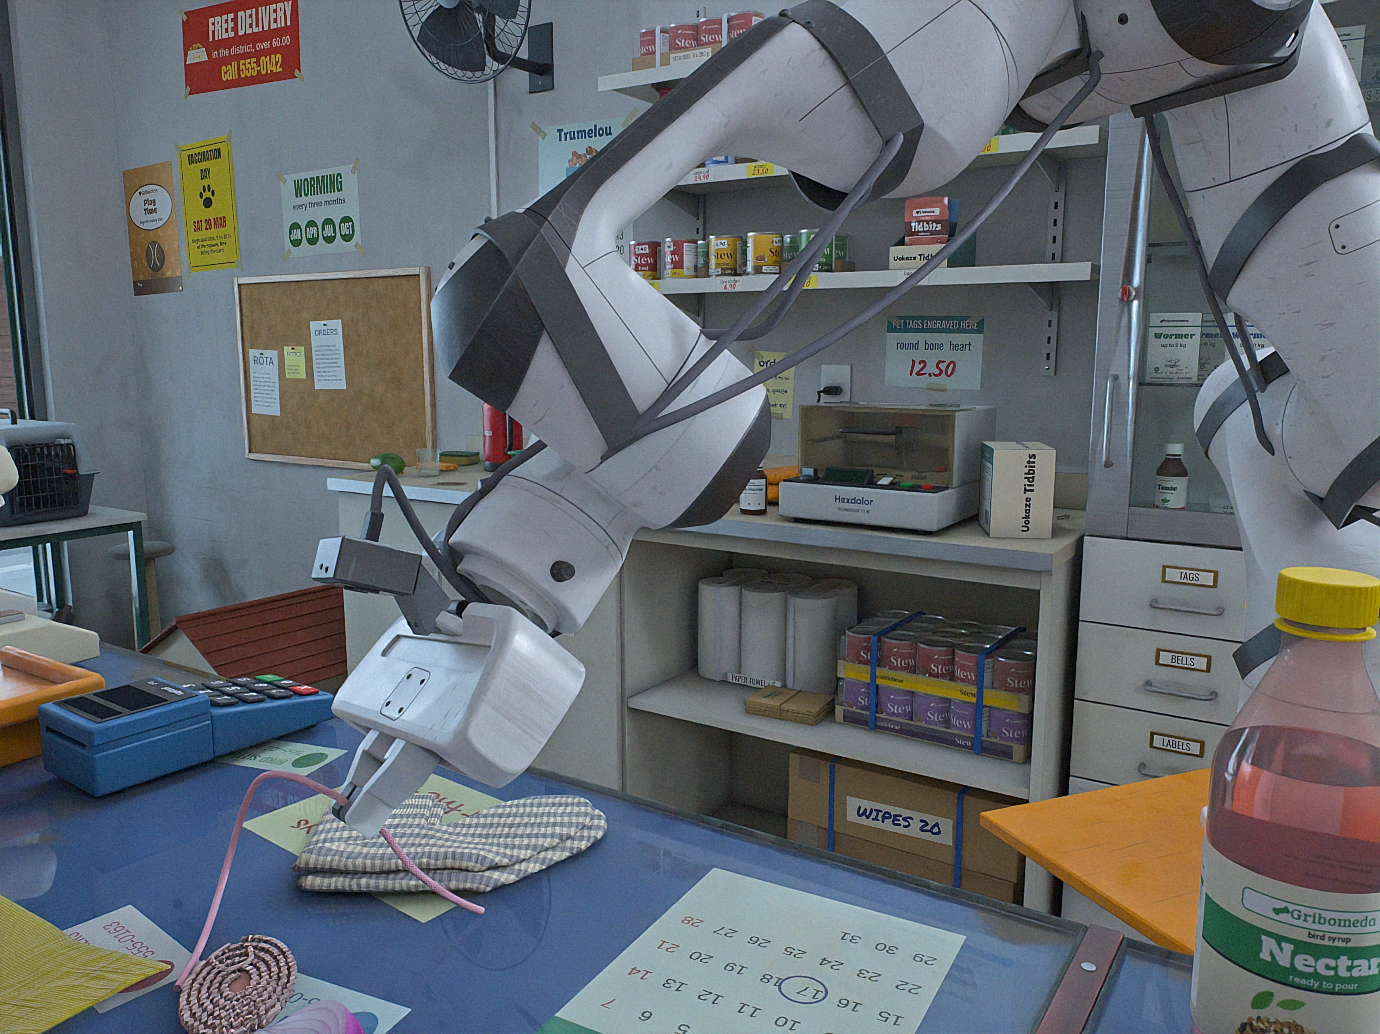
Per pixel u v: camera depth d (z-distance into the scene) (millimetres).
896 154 539
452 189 2895
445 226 2928
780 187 2351
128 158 3728
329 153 3150
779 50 528
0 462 927
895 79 530
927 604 2263
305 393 3338
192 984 495
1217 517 1624
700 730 2462
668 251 2279
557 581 551
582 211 497
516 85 2725
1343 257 651
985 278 1897
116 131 3747
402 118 2965
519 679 479
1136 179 1625
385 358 3113
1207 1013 416
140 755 720
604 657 2189
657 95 2393
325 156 3161
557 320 477
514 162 2762
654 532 2100
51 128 3571
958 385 2185
